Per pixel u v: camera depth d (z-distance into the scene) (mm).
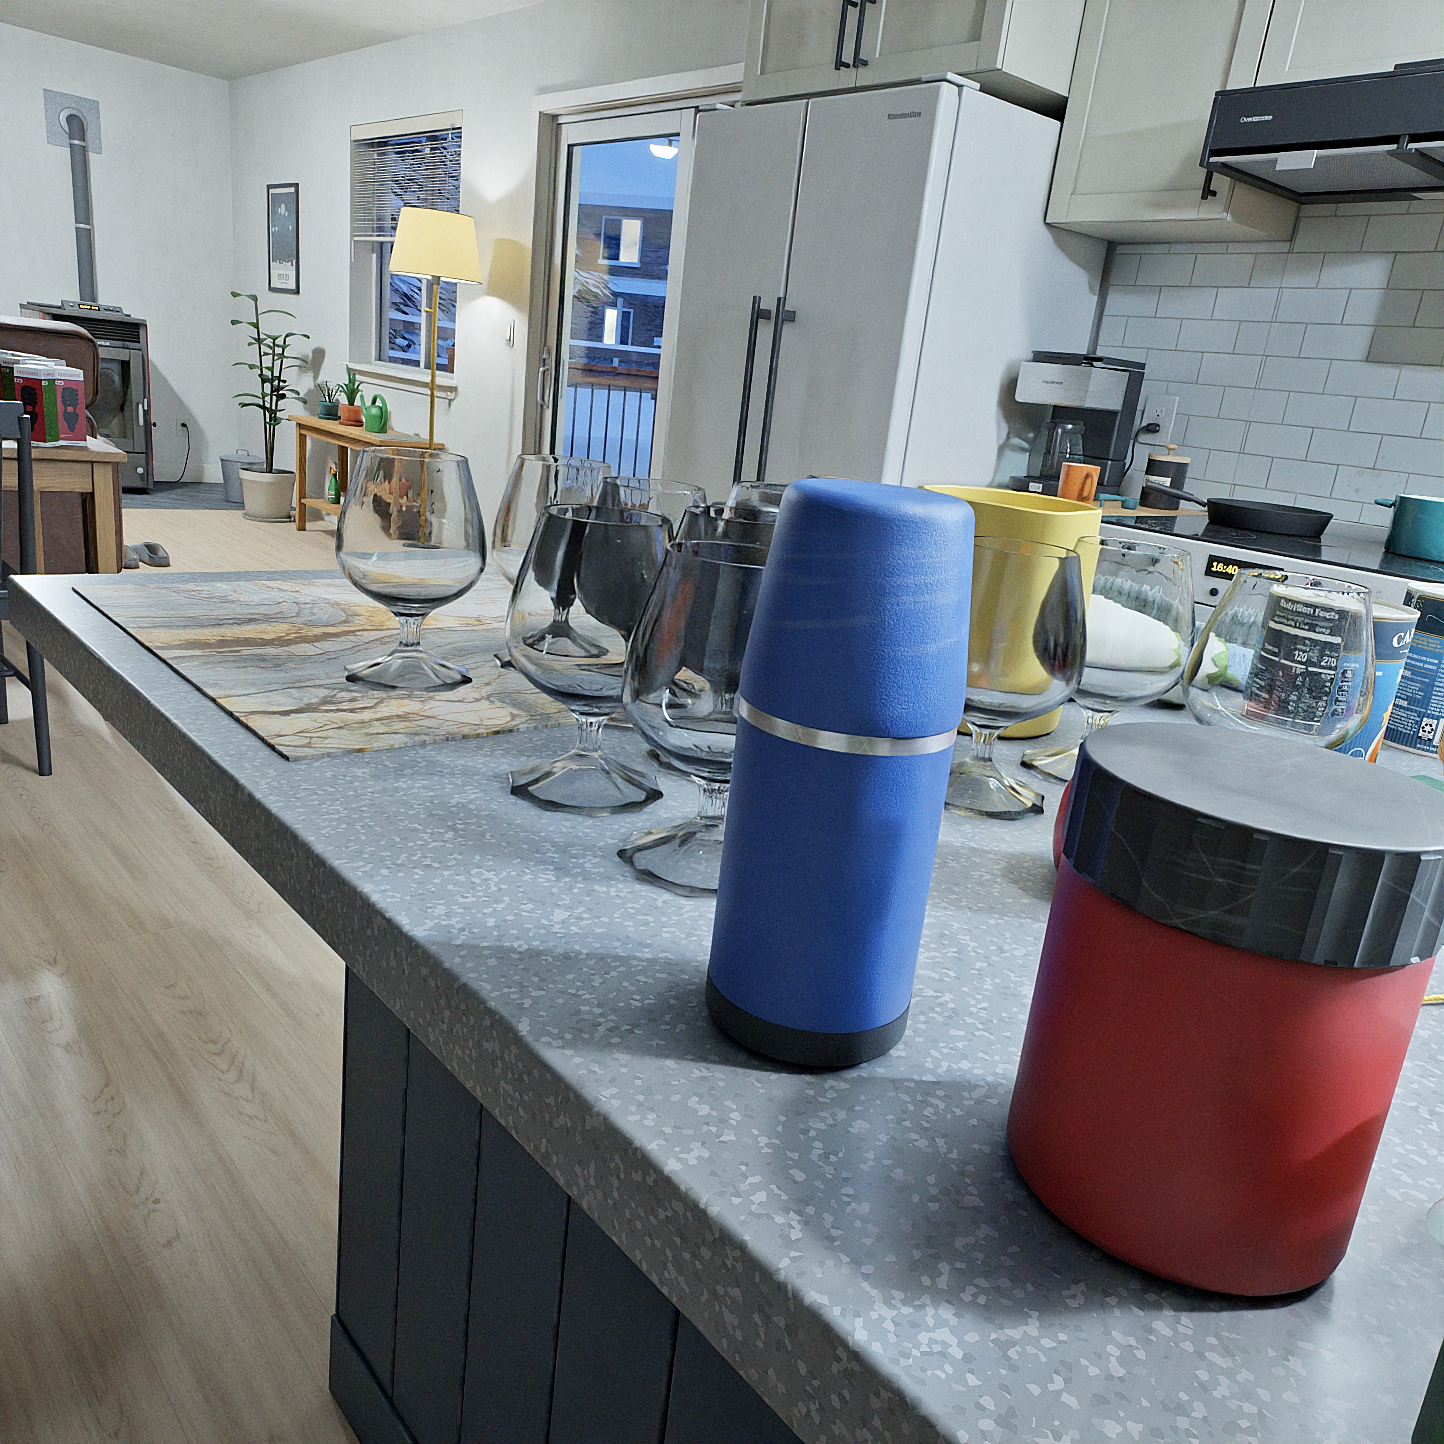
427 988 427
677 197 4425
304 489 6501
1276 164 2361
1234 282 2845
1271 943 273
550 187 5012
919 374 2736
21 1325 1367
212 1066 1853
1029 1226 320
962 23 2661
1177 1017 285
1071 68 2754
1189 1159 291
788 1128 348
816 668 341
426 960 425
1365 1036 280
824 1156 338
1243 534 2459
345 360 6596
